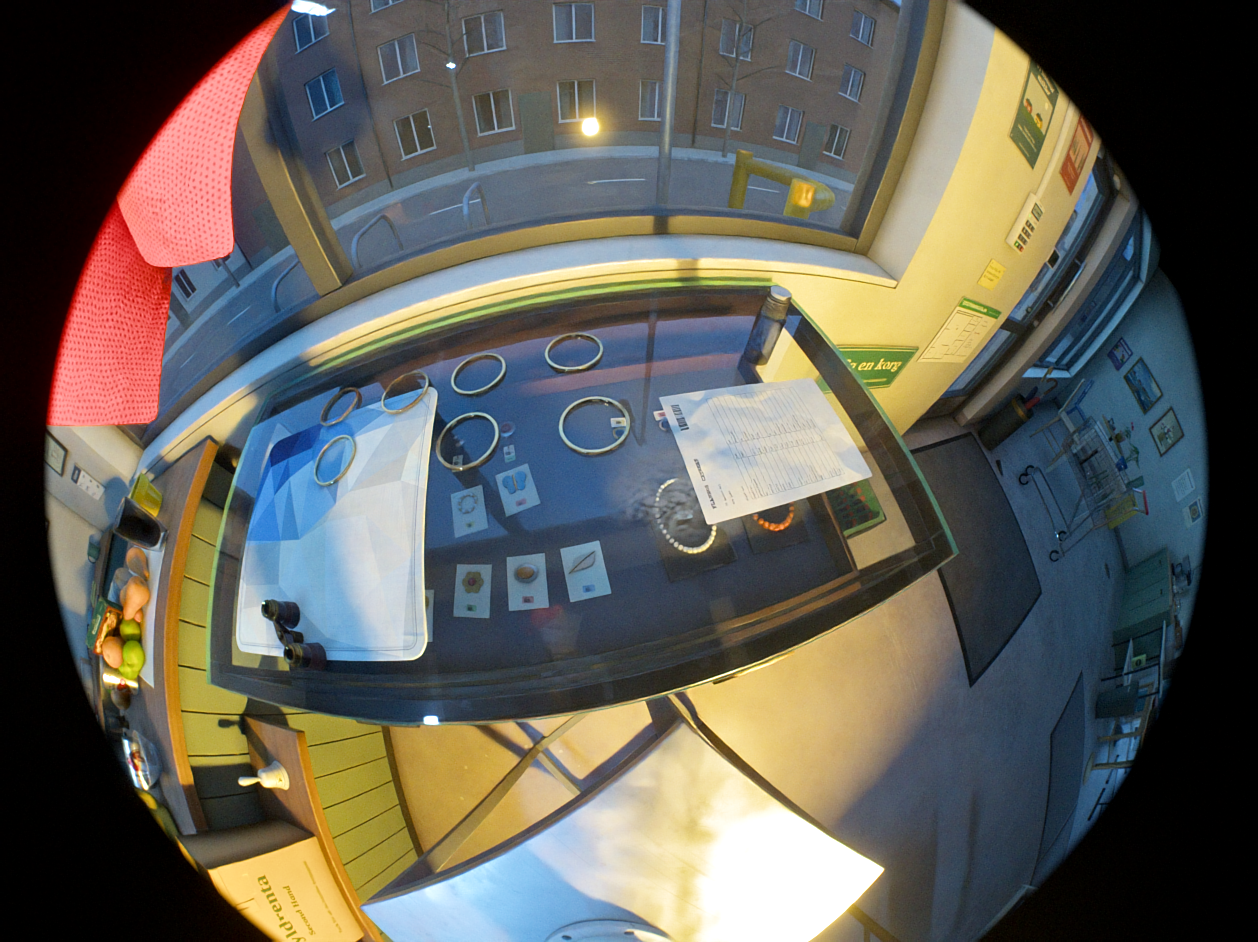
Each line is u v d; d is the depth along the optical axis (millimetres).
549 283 443
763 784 371
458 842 254
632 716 922
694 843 151
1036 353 883
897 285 525
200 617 264
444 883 110
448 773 766
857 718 858
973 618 979
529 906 109
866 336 675
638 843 153
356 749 581
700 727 791
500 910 102
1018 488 1352
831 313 594
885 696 885
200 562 305
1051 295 583
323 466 292
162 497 270
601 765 832
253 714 307
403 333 430
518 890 119
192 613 244
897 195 402
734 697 946
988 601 1006
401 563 245
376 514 267
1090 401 1377
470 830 297
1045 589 964
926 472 1391
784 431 321
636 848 150
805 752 819
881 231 497
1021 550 1119
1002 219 289
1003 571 1073
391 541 254
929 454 1452
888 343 710
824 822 649
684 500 282
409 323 419
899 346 722
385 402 337
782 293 290
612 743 873
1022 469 1439
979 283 491
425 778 739
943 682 863
